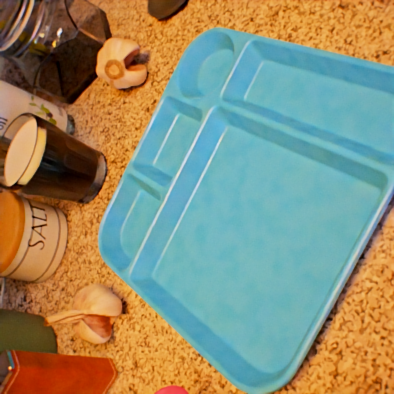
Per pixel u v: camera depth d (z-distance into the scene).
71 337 0.562
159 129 0.537
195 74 0.532
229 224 0.453
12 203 0.586
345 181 0.388
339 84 0.415
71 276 0.591
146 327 0.490
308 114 0.427
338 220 0.383
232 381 0.385
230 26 0.524
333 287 0.351
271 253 0.415
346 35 0.426
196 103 0.494
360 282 0.362
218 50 0.521
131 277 0.493
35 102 0.621
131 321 0.506
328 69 0.416
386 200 0.343
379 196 0.367
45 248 0.592
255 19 0.503
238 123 0.468
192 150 0.483
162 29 0.602
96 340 0.495
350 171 0.382
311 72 0.436
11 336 0.536
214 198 0.472
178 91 0.517
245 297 0.421
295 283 0.394
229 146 0.477
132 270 0.494
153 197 0.528
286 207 0.417
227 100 0.474
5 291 0.682
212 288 0.446
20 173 0.553
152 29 0.616
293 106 0.440
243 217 0.444
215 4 0.550
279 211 0.421
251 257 0.427
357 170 0.373
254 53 0.474
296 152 0.424
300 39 0.458
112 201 0.542
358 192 0.379
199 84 0.528
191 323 0.440
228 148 0.477
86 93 0.677
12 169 0.568
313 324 0.354
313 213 0.399
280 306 0.397
